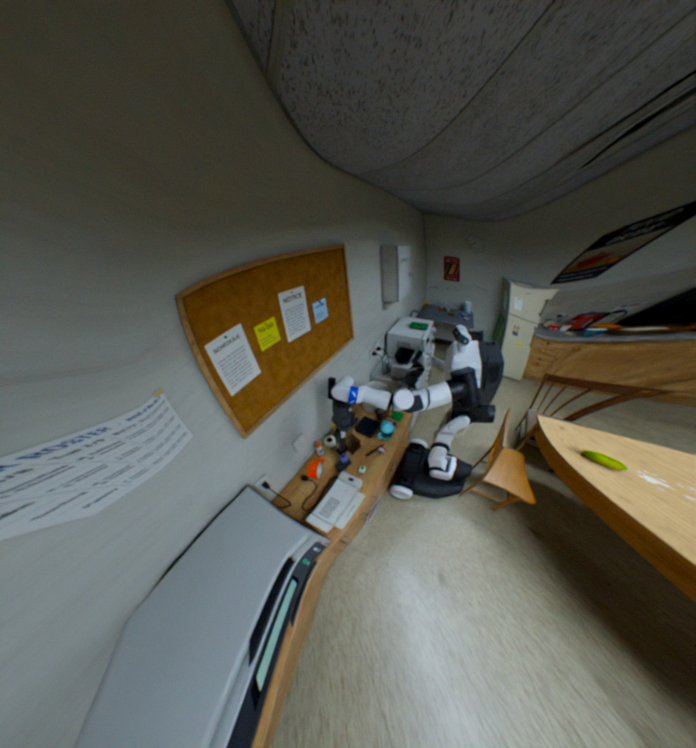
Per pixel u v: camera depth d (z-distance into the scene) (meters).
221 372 0.587
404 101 0.500
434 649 0.779
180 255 0.350
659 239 1.580
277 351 0.786
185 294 0.405
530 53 0.556
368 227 1.179
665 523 0.679
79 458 0.303
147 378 0.349
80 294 0.265
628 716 0.785
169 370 0.426
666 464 0.823
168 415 0.425
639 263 1.638
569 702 0.773
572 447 0.850
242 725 0.355
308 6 0.390
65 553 0.343
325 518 0.792
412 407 0.733
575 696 0.780
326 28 0.403
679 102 1.124
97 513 0.343
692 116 1.315
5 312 0.248
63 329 0.263
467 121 0.607
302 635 0.655
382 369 1.676
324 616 0.831
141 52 0.308
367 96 0.472
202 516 0.521
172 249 0.329
